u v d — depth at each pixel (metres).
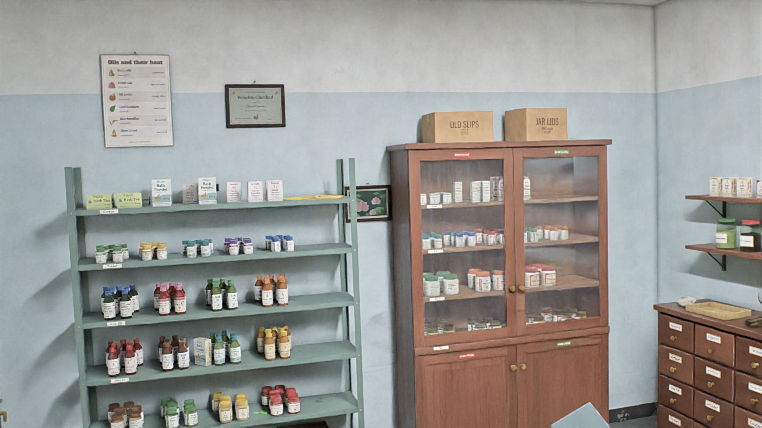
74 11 3.641
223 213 3.927
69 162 3.678
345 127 4.101
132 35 3.732
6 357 3.641
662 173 4.686
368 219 4.156
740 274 4.049
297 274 4.069
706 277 4.326
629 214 4.700
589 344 4.249
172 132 3.808
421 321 3.922
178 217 3.858
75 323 3.434
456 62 4.278
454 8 4.254
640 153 4.698
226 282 3.954
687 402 3.969
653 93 4.702
